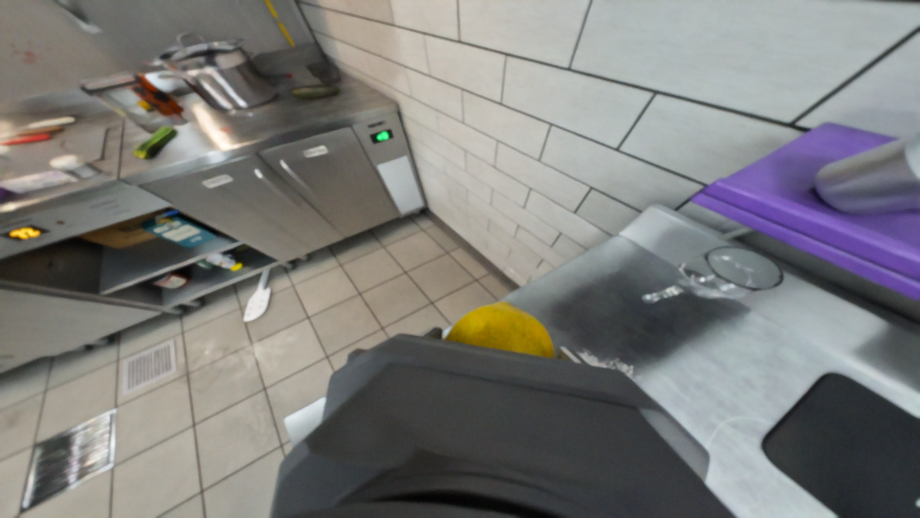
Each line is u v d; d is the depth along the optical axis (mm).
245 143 795
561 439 54
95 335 1125
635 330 368
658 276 420
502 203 823
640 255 448
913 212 161
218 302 1401
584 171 488
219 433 1018
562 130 467
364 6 697
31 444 1032
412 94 812
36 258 916
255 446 985
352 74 1106
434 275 1430
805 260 316
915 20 180
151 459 978
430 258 1506
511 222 861
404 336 102
